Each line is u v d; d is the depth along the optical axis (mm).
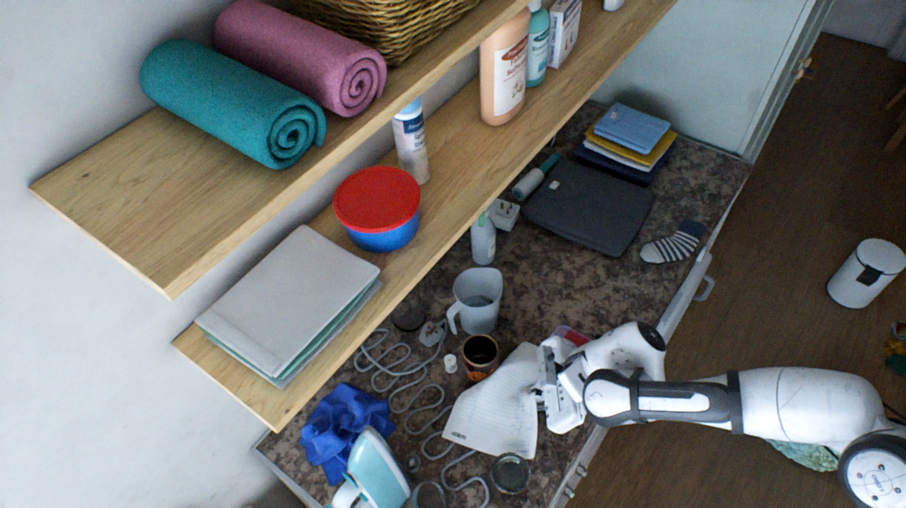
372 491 1074
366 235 988
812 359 2343
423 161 1090
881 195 2864
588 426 1282
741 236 2744
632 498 2045
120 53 671
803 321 2451
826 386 808
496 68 1116
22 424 790
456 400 1332
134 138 696
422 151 1070
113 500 1002
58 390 810
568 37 1330
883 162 3001
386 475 1069
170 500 1133
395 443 1276
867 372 2301
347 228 1006
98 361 842
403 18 709
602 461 2127
